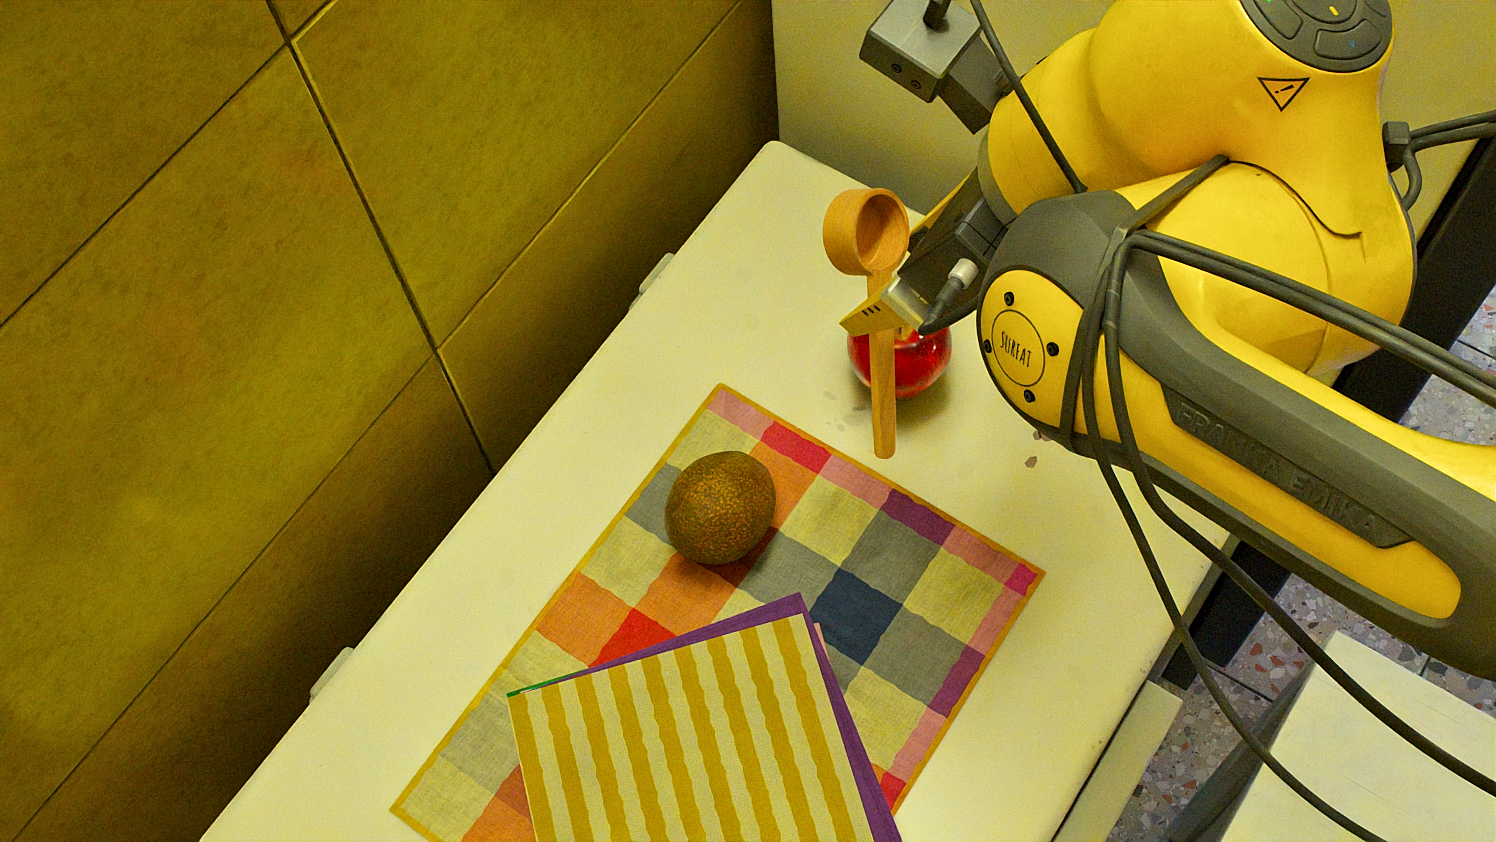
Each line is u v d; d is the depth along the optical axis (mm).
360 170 922
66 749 958
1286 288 508
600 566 1099
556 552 1107
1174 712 1053
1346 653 1171
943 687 1047
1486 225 959
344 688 1068
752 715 1039
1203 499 543
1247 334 575
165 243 808
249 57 792
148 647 980
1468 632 476
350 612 1192
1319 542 510
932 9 709
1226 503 538
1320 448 498
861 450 1132
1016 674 1049
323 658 1192
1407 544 484
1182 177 603
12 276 729
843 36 1197
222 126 801
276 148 846
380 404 1076
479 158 1028
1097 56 633
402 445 1132
